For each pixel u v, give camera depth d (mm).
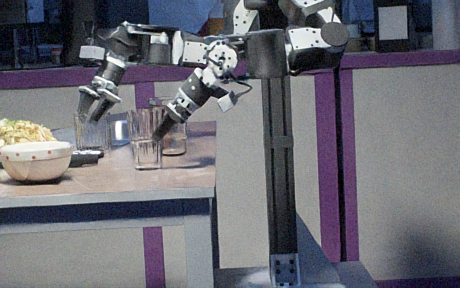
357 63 4077
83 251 4183
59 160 2121
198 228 2018
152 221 2015
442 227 4157
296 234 2545
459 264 4172
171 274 4191
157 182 2082
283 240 2546
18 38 4333
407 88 4104
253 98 4121
